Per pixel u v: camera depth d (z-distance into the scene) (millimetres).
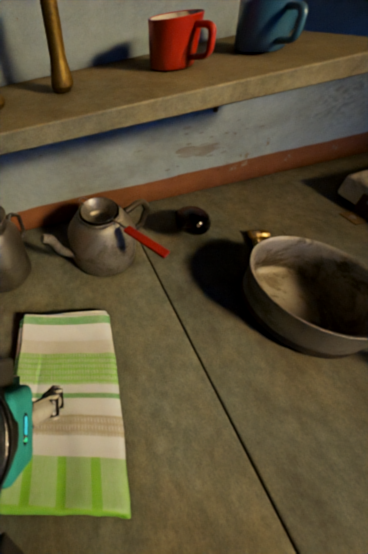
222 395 358
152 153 601
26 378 397
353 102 601
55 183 611
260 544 262
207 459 314
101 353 412
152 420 349
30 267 576
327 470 292
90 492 296
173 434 335
